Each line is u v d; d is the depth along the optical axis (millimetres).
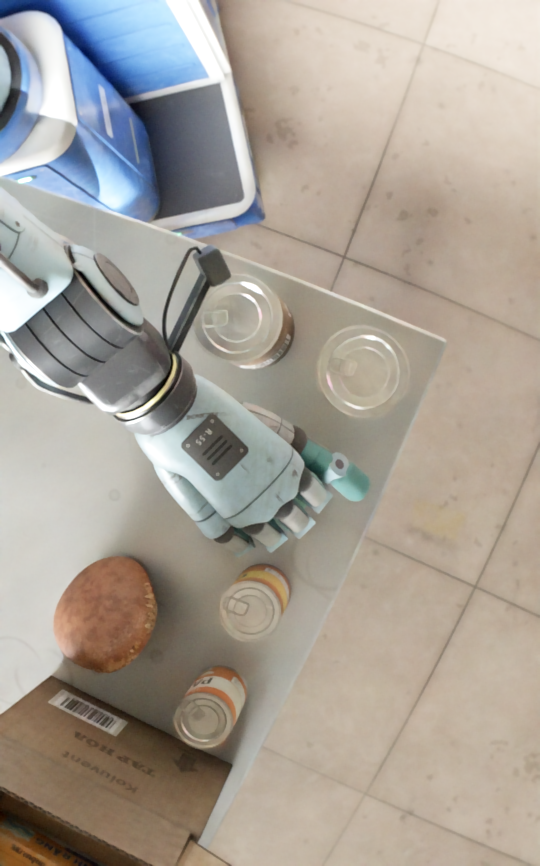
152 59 1218
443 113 1385
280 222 1501
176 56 1216
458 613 1468
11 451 880
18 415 874
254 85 1486
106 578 804
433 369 745
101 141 1069
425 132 1400
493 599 1446
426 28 1373
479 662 1463
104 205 1218
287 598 778
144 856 602
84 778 714
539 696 1431
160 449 622
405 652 1504
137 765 767
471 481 1441
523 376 1394
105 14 1046
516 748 1451
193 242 802
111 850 884
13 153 981
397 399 659
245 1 1471
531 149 1342
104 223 827
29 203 849
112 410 595
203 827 702
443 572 1471
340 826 1569
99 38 1122
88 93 1034
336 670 1547
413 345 748
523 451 1407
